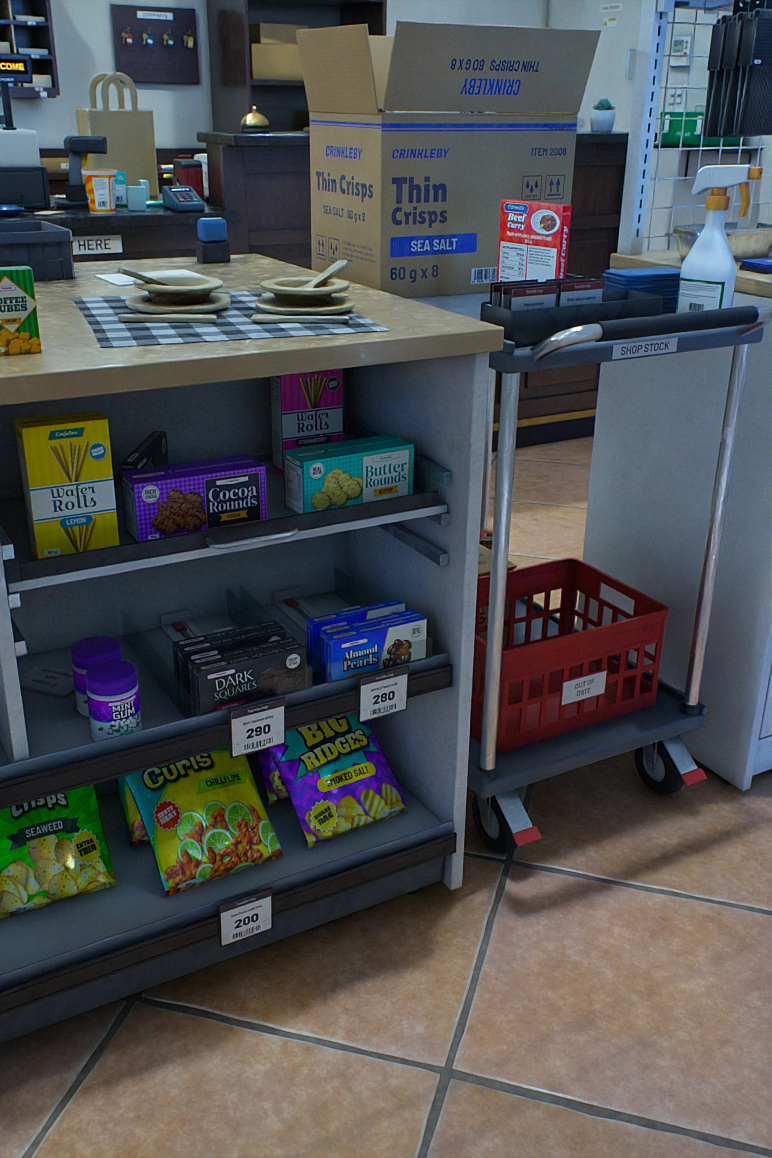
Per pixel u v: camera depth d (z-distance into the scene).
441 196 1.826
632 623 1.875
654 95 1.930
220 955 1.567
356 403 1.702
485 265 1.916
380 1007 1.538
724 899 1.757
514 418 1.527
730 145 4.832
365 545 1.767
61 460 1.268
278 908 1.549
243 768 1.650
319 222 1.973
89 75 4.861
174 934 1.474
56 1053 1.460
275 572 1.779
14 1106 1.385
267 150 3.131
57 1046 1.471
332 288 1.399
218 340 1.268
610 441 2.146
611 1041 1.490
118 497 1.522
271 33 4.846
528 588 2.095
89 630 1.654
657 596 2.111
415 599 1.654
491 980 1.588
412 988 1.571
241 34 4.739
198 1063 1.447
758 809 1.982
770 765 2.074
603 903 1.743
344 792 1.671
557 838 1.894
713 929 1.693
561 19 5.758
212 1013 1.527
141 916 1.510
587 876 1.806
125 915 1.512
